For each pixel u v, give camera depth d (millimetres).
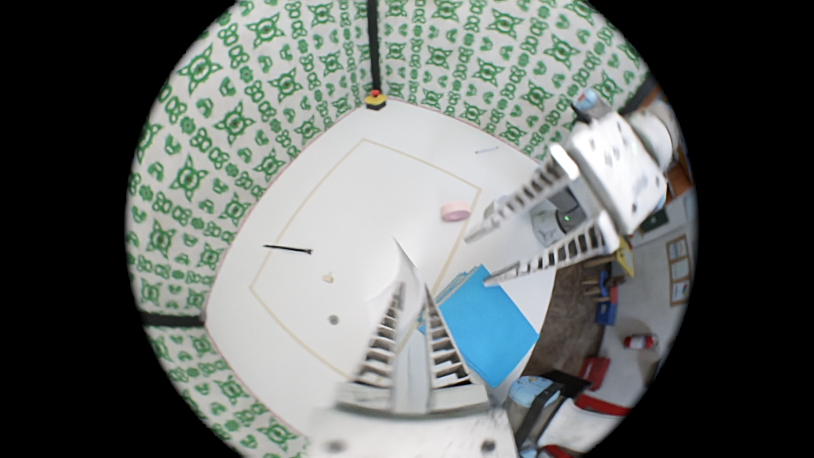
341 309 299
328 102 423
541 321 302
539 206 434
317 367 238
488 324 226
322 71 312
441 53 338
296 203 382
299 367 230
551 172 93
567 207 257
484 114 485
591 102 137
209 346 150
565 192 243
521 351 204
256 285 288
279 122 311
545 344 896
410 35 303
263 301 277
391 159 452
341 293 311
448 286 330
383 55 407
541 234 371
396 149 470
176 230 116
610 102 141
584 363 724
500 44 229
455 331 221
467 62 335
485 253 365
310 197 391
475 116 512
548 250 85
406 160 454
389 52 388
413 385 243
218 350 173
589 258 1228
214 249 253
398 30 292
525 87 311
